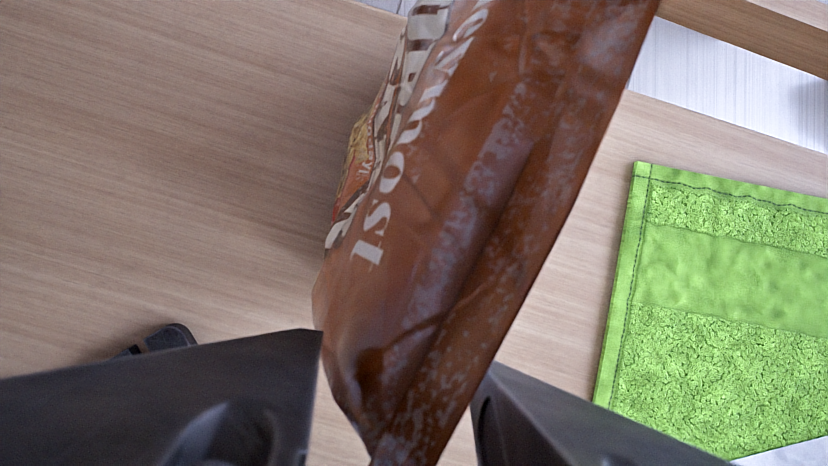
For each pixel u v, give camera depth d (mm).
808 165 311
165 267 288
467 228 92
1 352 283
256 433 56
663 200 301
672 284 301
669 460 68
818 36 366
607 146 303
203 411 55
